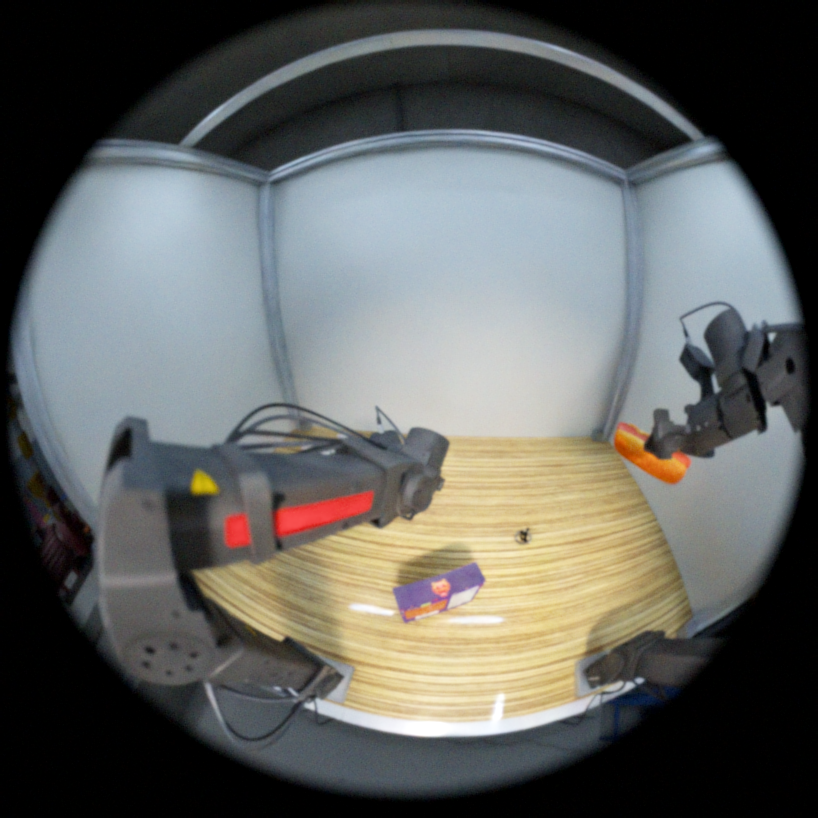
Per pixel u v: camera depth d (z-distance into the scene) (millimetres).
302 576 364
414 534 476
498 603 302
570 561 341
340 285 641
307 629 256
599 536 369
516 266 538
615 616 179
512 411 731
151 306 262
